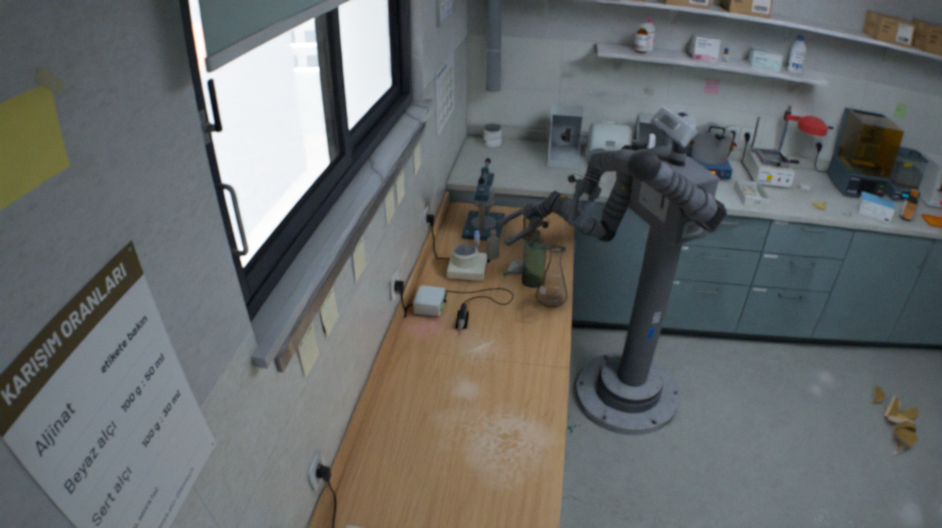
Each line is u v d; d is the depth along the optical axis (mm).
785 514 2126
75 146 546
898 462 2258
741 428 2567
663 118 2020
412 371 1878
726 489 2277
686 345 3094
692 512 2195
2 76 425
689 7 2488
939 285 2598
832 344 3029
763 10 2427
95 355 599
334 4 1069
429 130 2343
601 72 2983
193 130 779
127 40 603
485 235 2534
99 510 589
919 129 2733
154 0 638
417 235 2310
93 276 594
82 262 576
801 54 2557
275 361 1123
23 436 474
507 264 2396
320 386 1383
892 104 2702
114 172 619
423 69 2132
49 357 521
